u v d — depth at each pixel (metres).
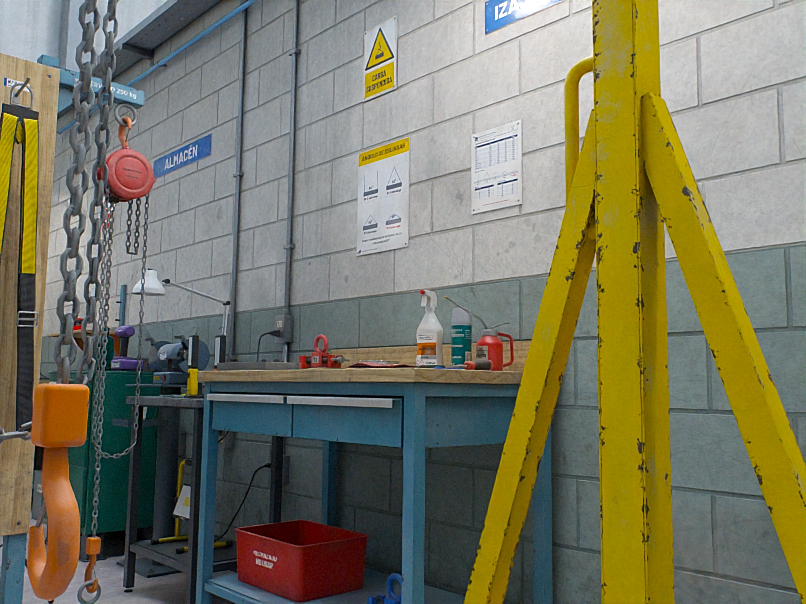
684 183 1.150
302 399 2.161
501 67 2.526
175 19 4.213
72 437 0.600
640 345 1.164
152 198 4.475
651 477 1.150
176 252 4.187
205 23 4.164
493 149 2.515
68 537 0.570
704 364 1.927
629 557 1.146
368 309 2.925
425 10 2.832
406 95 2.870
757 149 1.876
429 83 2.781
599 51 1.266
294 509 3.170
